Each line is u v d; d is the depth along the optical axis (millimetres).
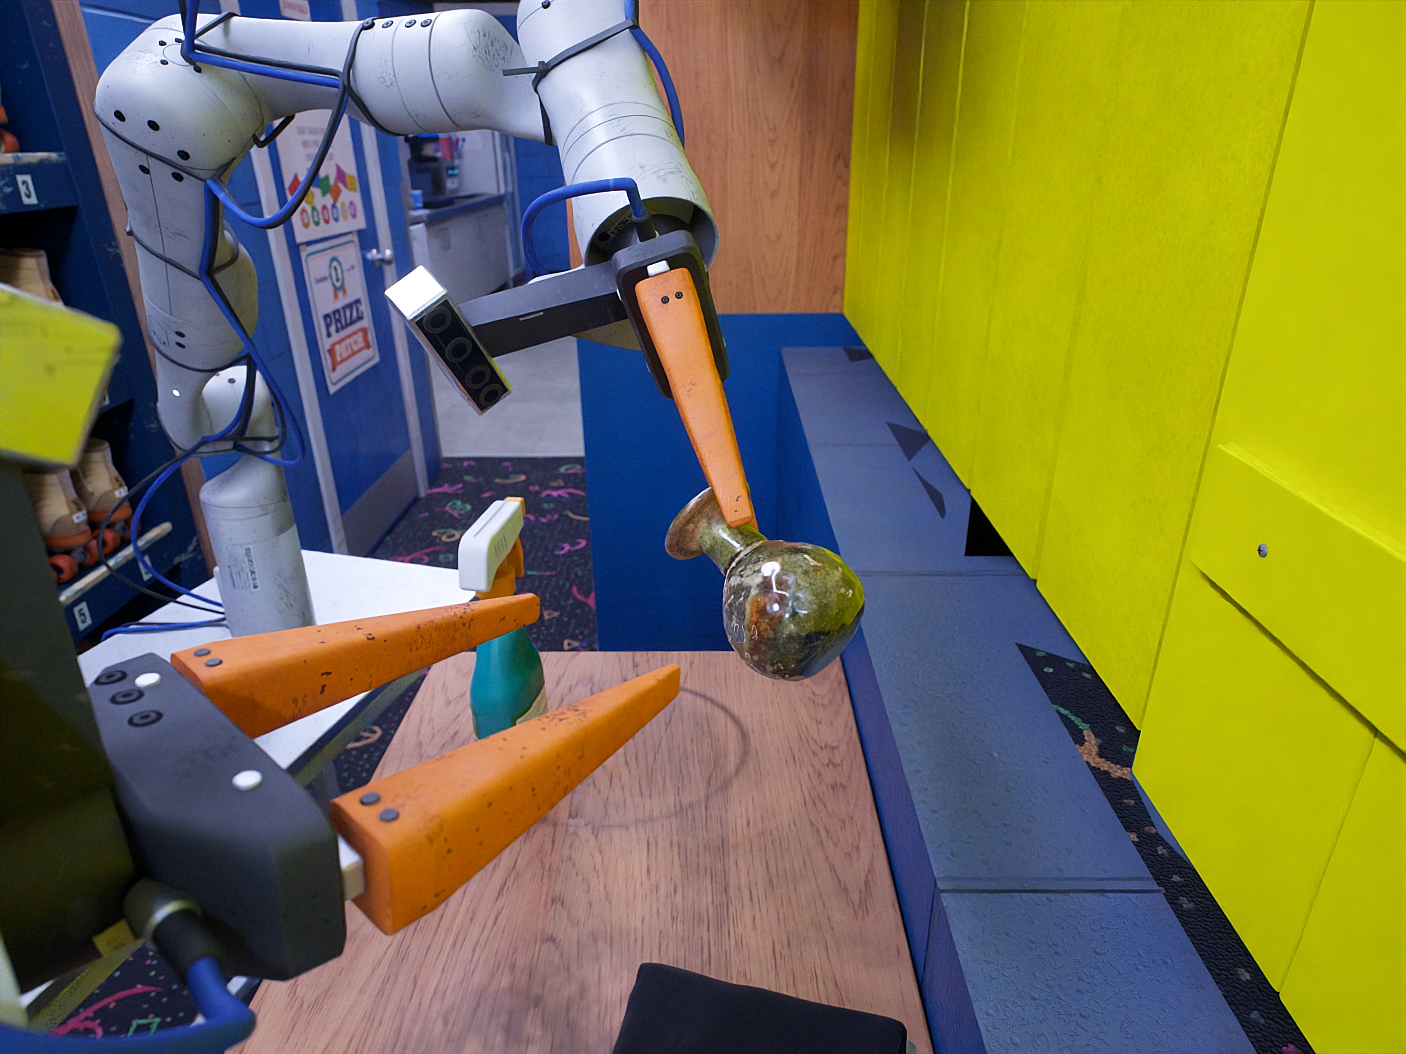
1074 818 570
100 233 1777
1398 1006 301
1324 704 337
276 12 2504
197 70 595
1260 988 455
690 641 2148
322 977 571
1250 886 385
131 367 1869
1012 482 771
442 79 545
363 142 3117
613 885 638
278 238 2471
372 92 563
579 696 854
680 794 726
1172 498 499
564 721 251
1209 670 416
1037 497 711
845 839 678
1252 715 382
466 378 472
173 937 176
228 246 717
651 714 282
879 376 1614
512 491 3737
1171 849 545
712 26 1605
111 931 189
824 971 571
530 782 229
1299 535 339
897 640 773
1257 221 419
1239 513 378
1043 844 550
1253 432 381
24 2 1585
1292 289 354
